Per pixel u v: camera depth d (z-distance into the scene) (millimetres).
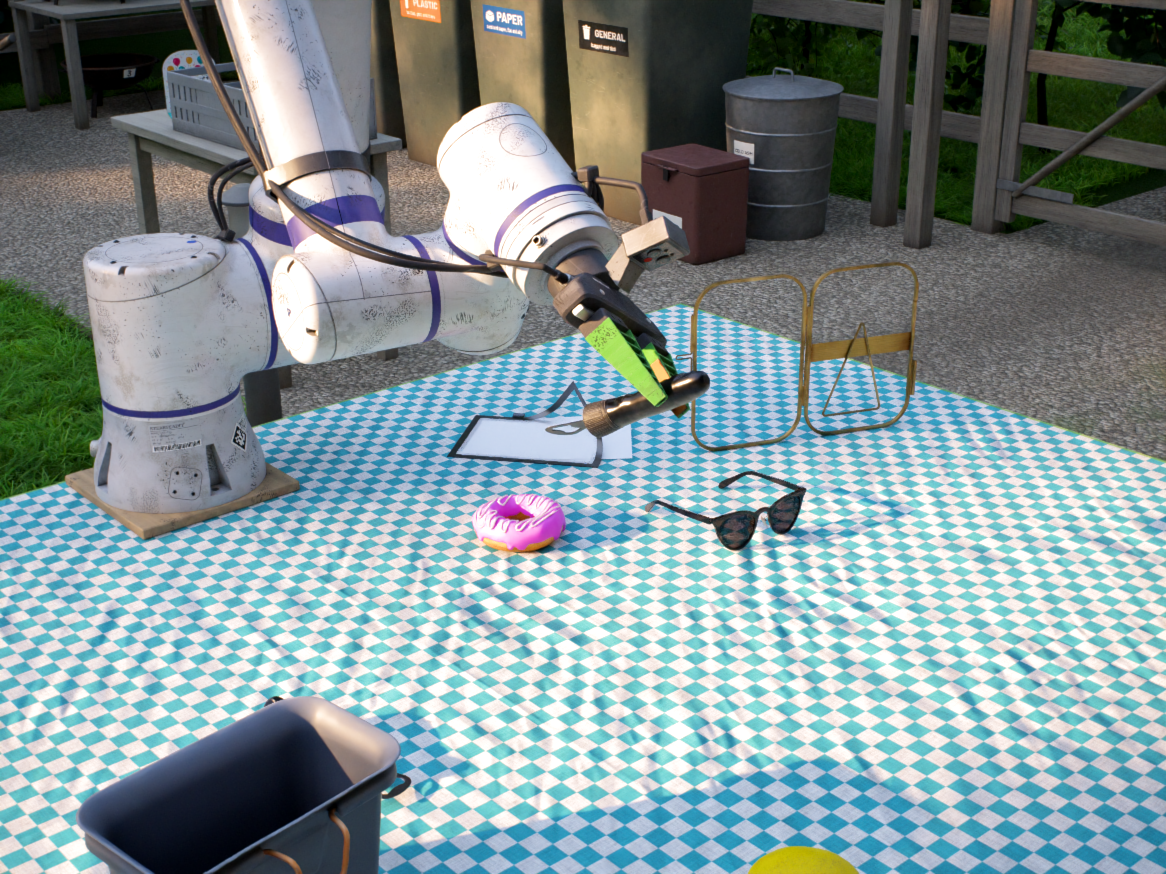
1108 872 1240
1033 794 1334
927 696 1475
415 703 1470
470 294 1455
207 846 1173
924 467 1957
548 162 1378
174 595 1668
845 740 1409
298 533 1801
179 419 1803
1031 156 6509
